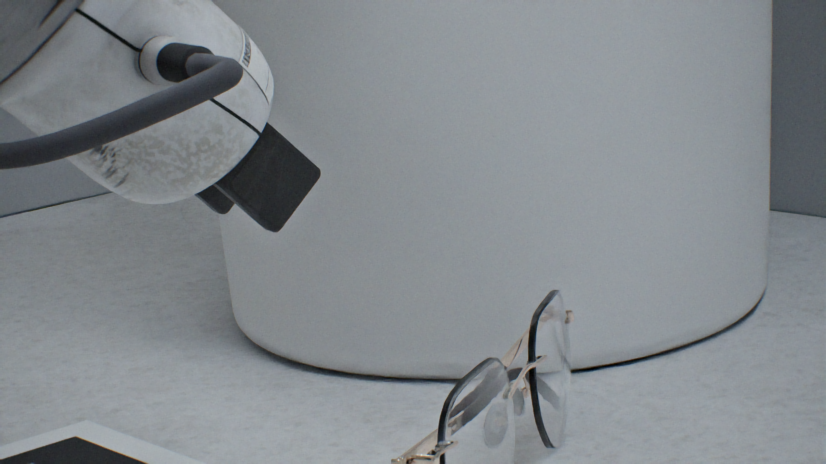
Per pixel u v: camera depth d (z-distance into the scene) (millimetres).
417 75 606
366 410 614
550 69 604
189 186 449
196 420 617
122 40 425
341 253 635
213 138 440
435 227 619
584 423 585
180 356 692
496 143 609
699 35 626
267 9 625
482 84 604
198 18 440
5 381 677
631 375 629
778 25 828
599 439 570
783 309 692
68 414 633
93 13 420
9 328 749
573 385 624
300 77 624
